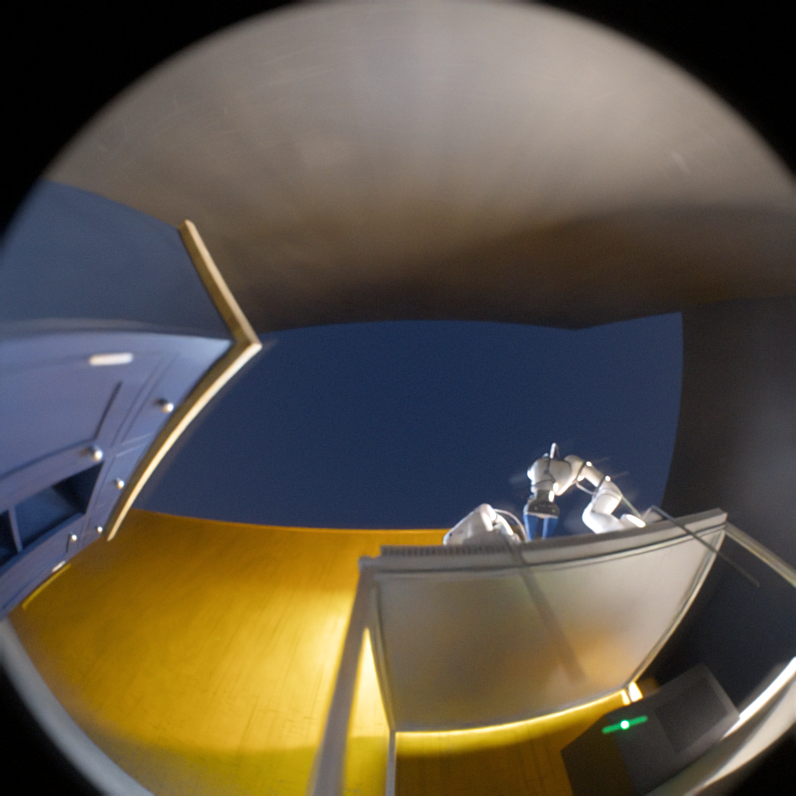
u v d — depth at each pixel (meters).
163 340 0.295
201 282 0.440
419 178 0.920
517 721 0.816
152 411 0.428
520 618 0.635
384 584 0.593
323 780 0.151
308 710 0.928
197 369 0.455
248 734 0.701
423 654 0.670
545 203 1.020
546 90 0.279
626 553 0.554
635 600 0.649
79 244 0.111
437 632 0.642
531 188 0.911
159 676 0.804
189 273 0.403
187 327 0.350
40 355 0.093
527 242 1.539
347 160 0.744
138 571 1.603
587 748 0.388
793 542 0.696
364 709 0.978
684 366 2.092
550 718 0.842
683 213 0.634
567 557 0.570
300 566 2.098
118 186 0.296
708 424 1.837
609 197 0.797
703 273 1.108
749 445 1.317
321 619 1.570
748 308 1.058
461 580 0.555
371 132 0.581
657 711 0.336
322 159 0.708
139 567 1.656
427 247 1.756
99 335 0.171
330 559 2.221
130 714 0.448
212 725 0.671
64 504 0.357
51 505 0.307
